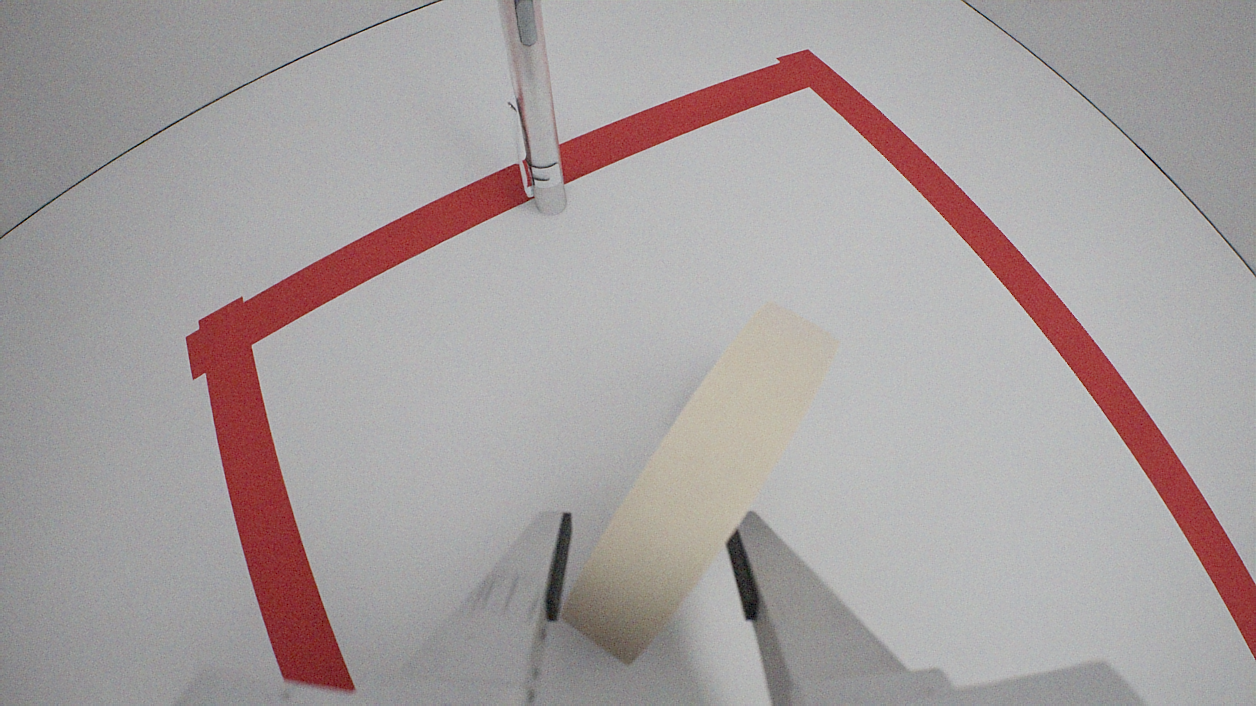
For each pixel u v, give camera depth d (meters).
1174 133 0.257
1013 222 0.251
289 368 0.220
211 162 0.278
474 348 0.223
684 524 0.100
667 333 0.225
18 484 0.195
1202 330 0.224
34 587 0.175
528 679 0.081
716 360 0.219
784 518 0.193
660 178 0.260
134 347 0.226
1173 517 0.184
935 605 0.177
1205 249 0.249
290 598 0.180
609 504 0.196
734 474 0.099
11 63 0.202
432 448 0.205
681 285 0.234
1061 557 0.181
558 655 0.174
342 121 0.286
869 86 0.294
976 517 0.190
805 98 0.287
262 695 0.051
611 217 0.250
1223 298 0.234
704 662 0.173
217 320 0.231
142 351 0.225
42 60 0.214
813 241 0.244
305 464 0.202
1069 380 0.213
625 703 0.167
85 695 0.158
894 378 0.215
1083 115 0.295
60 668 0.161
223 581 0.182
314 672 0.169
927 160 0.268
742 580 0.106
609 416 0.210
